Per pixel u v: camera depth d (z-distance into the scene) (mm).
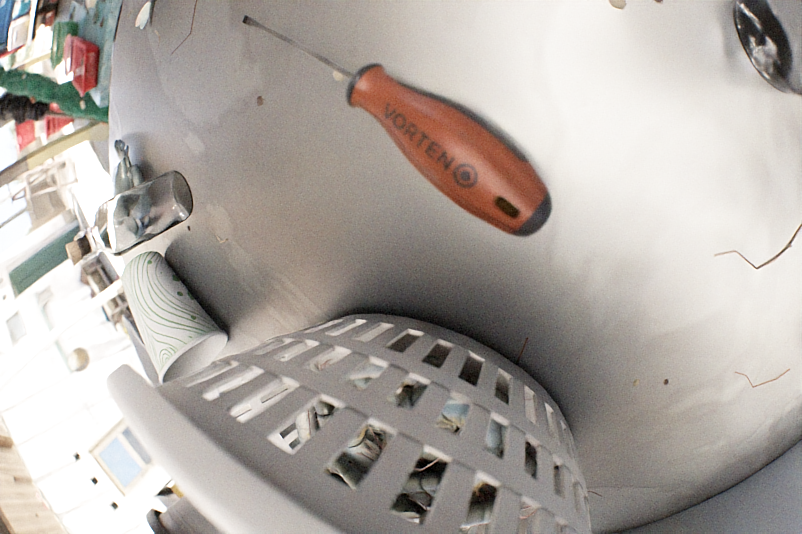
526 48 84
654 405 118
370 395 93
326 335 132
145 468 3118
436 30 94
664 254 92
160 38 151
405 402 141
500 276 130
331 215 156
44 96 1038
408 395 143
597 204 98
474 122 89
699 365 98
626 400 125
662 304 99
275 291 209
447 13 89
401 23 97
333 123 131
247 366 108
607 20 65
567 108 88
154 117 192
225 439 68
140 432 52
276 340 141
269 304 221
